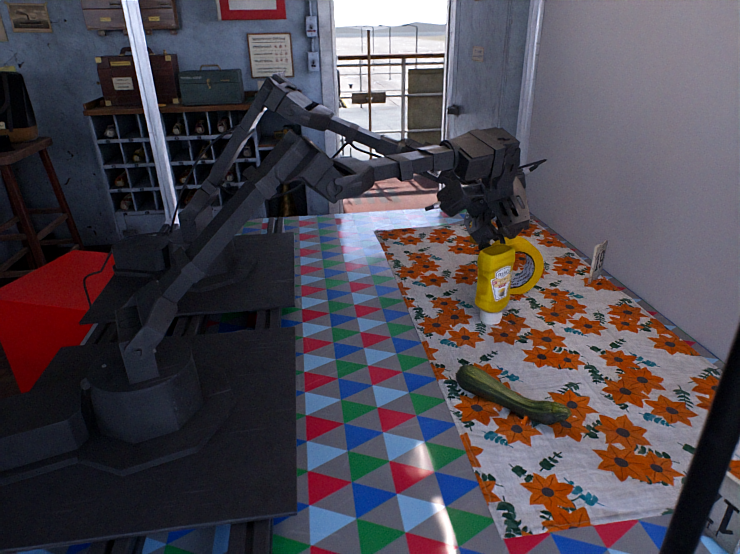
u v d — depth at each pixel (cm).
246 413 68.4
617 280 112.0
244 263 109.8
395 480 63.7
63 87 312.3
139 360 60.5
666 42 92.0
